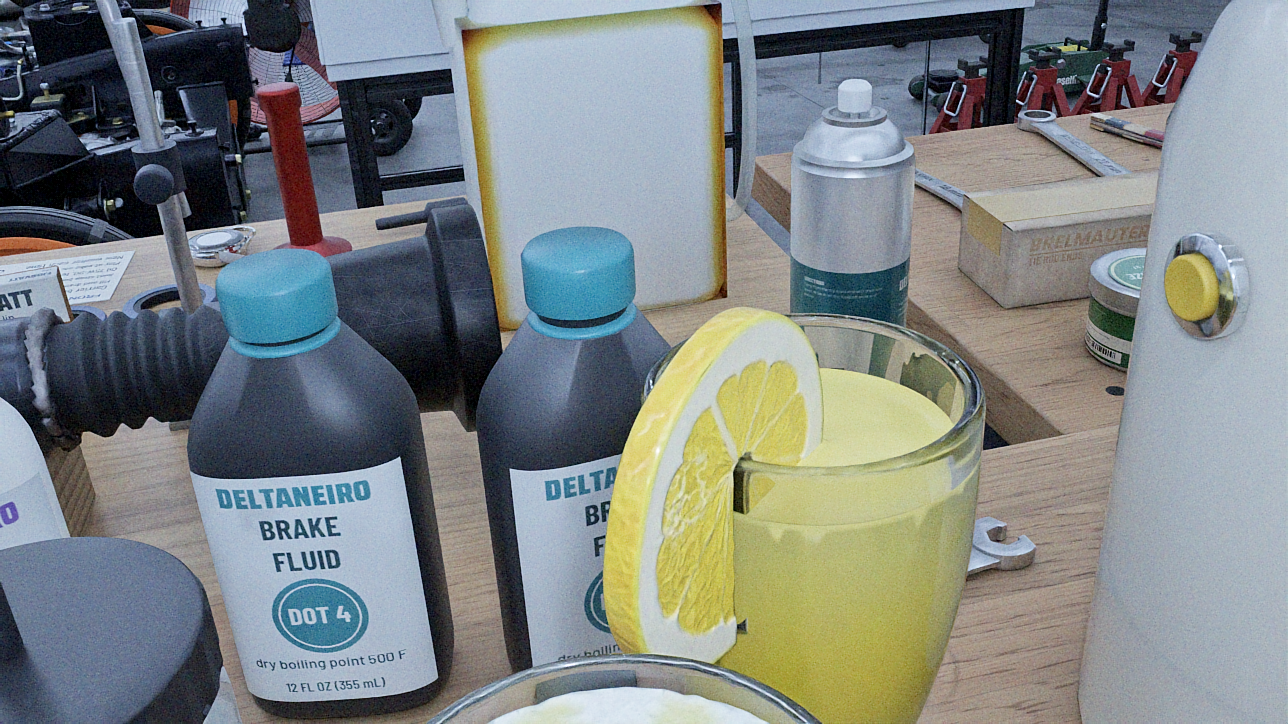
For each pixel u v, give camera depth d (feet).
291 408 1.176
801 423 0.844
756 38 5.829
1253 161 0.880
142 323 1.798
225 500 1.211
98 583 0.800
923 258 2.880
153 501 2.103
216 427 1.186
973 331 2.521
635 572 0.700
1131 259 2.393
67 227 6.420
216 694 0.768
